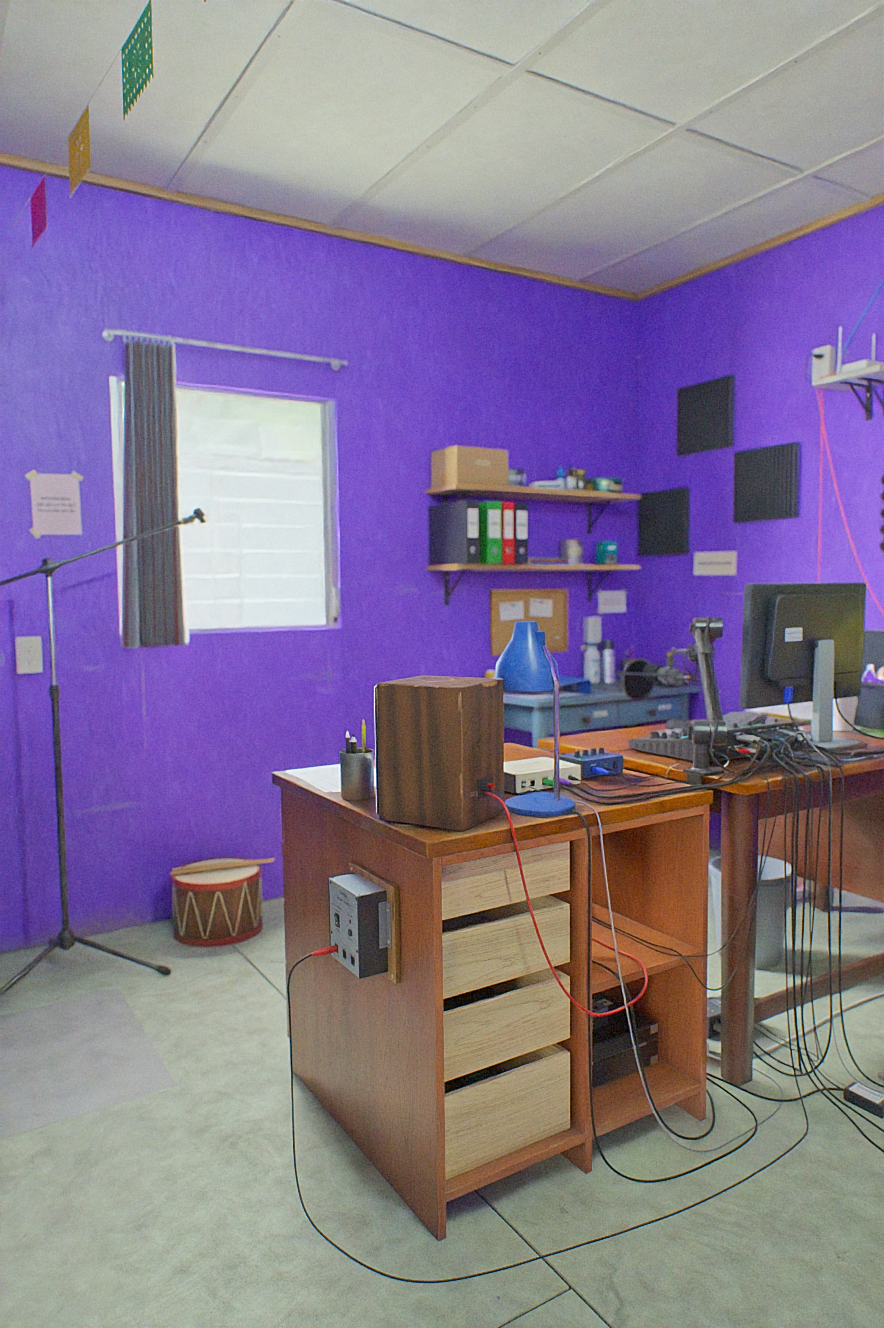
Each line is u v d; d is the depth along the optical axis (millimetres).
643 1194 1773
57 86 2486
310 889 2086
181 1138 1975
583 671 4289
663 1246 1633
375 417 3630
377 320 3609
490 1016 1723
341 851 1927
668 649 4269
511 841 1685
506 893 1726
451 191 3171
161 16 2190
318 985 2074
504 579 4013
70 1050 2361
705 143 2835
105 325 3070
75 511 3053
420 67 2417
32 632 3006
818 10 2199
